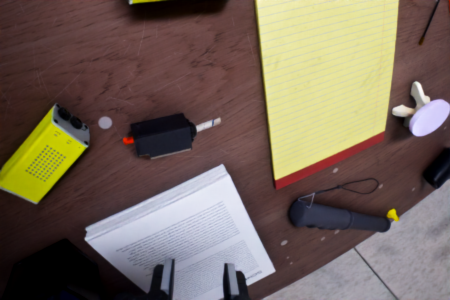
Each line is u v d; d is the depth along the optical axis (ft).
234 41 1.196
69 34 0.911
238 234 1.591
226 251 1.619
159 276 0.631
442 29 1.725
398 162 2.139
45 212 1.129
